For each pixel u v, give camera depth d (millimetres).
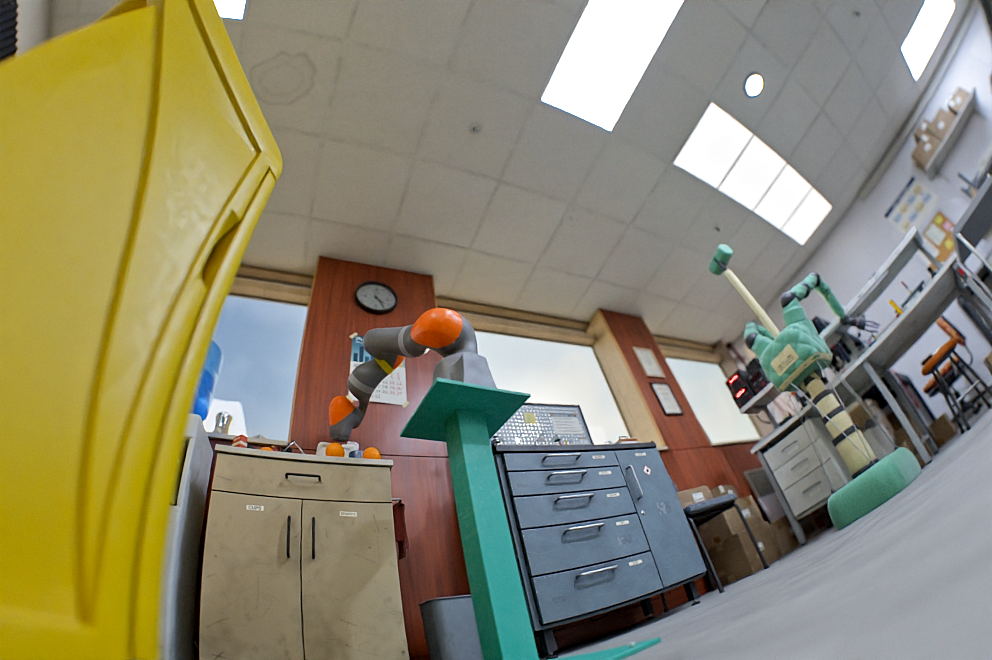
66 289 323
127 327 413
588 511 1560
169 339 483
